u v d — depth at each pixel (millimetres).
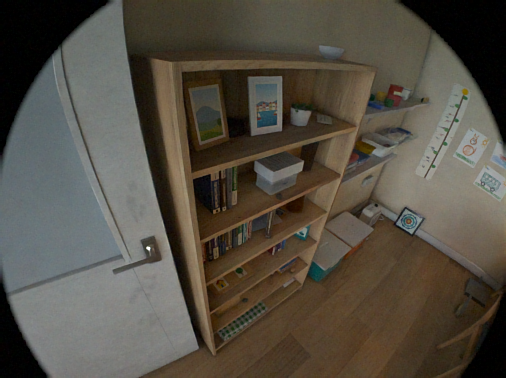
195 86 554
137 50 549
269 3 687
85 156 452
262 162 871
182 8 551
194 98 563
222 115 646
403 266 1997
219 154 624
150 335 997
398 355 1391
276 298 1590
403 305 1688
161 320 970
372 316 1611
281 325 1531
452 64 1503
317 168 1108
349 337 1486
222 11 619
